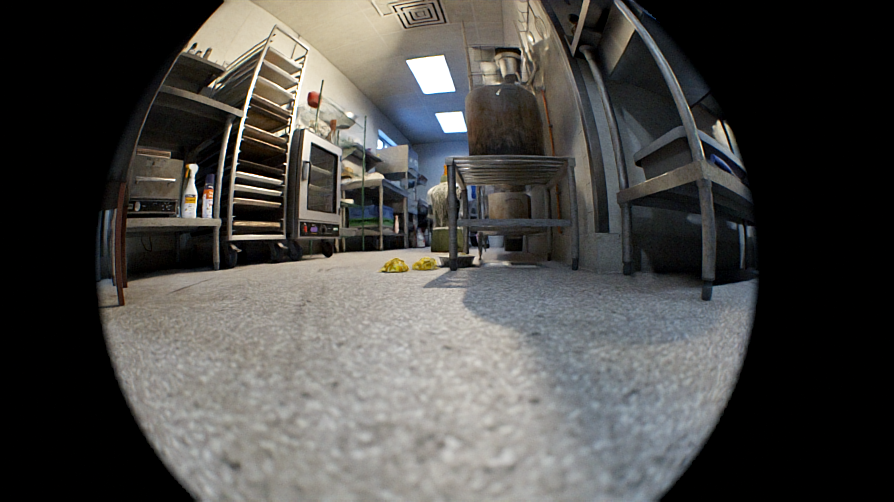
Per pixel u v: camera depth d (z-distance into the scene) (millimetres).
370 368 229
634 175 786
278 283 746
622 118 771
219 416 116
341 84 3543
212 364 187
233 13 1020
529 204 2039
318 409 156
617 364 190
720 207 432
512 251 2926
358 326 356
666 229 764
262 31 1627
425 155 7360
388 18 2277
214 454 78
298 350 259
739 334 115
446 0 1944
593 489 68
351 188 3703
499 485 90
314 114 2811
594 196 858
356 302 508
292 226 1775
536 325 337
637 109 742
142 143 772
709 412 61
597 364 200
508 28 2051
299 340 289
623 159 706
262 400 153
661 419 94
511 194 1650
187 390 129
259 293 574
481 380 204
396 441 130
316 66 2824
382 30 2527
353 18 2176
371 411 161
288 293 588
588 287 582
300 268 1257
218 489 52
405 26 2466
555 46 881
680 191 457
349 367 229
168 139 1015
